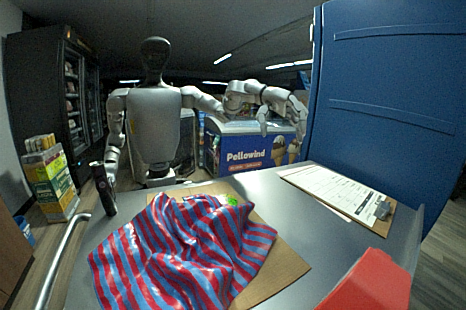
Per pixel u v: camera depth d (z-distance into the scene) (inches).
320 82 23.86
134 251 6.82
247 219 10.73
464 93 6.01
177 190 14.28
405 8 8.44
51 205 35.32
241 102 18.09
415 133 12.13
